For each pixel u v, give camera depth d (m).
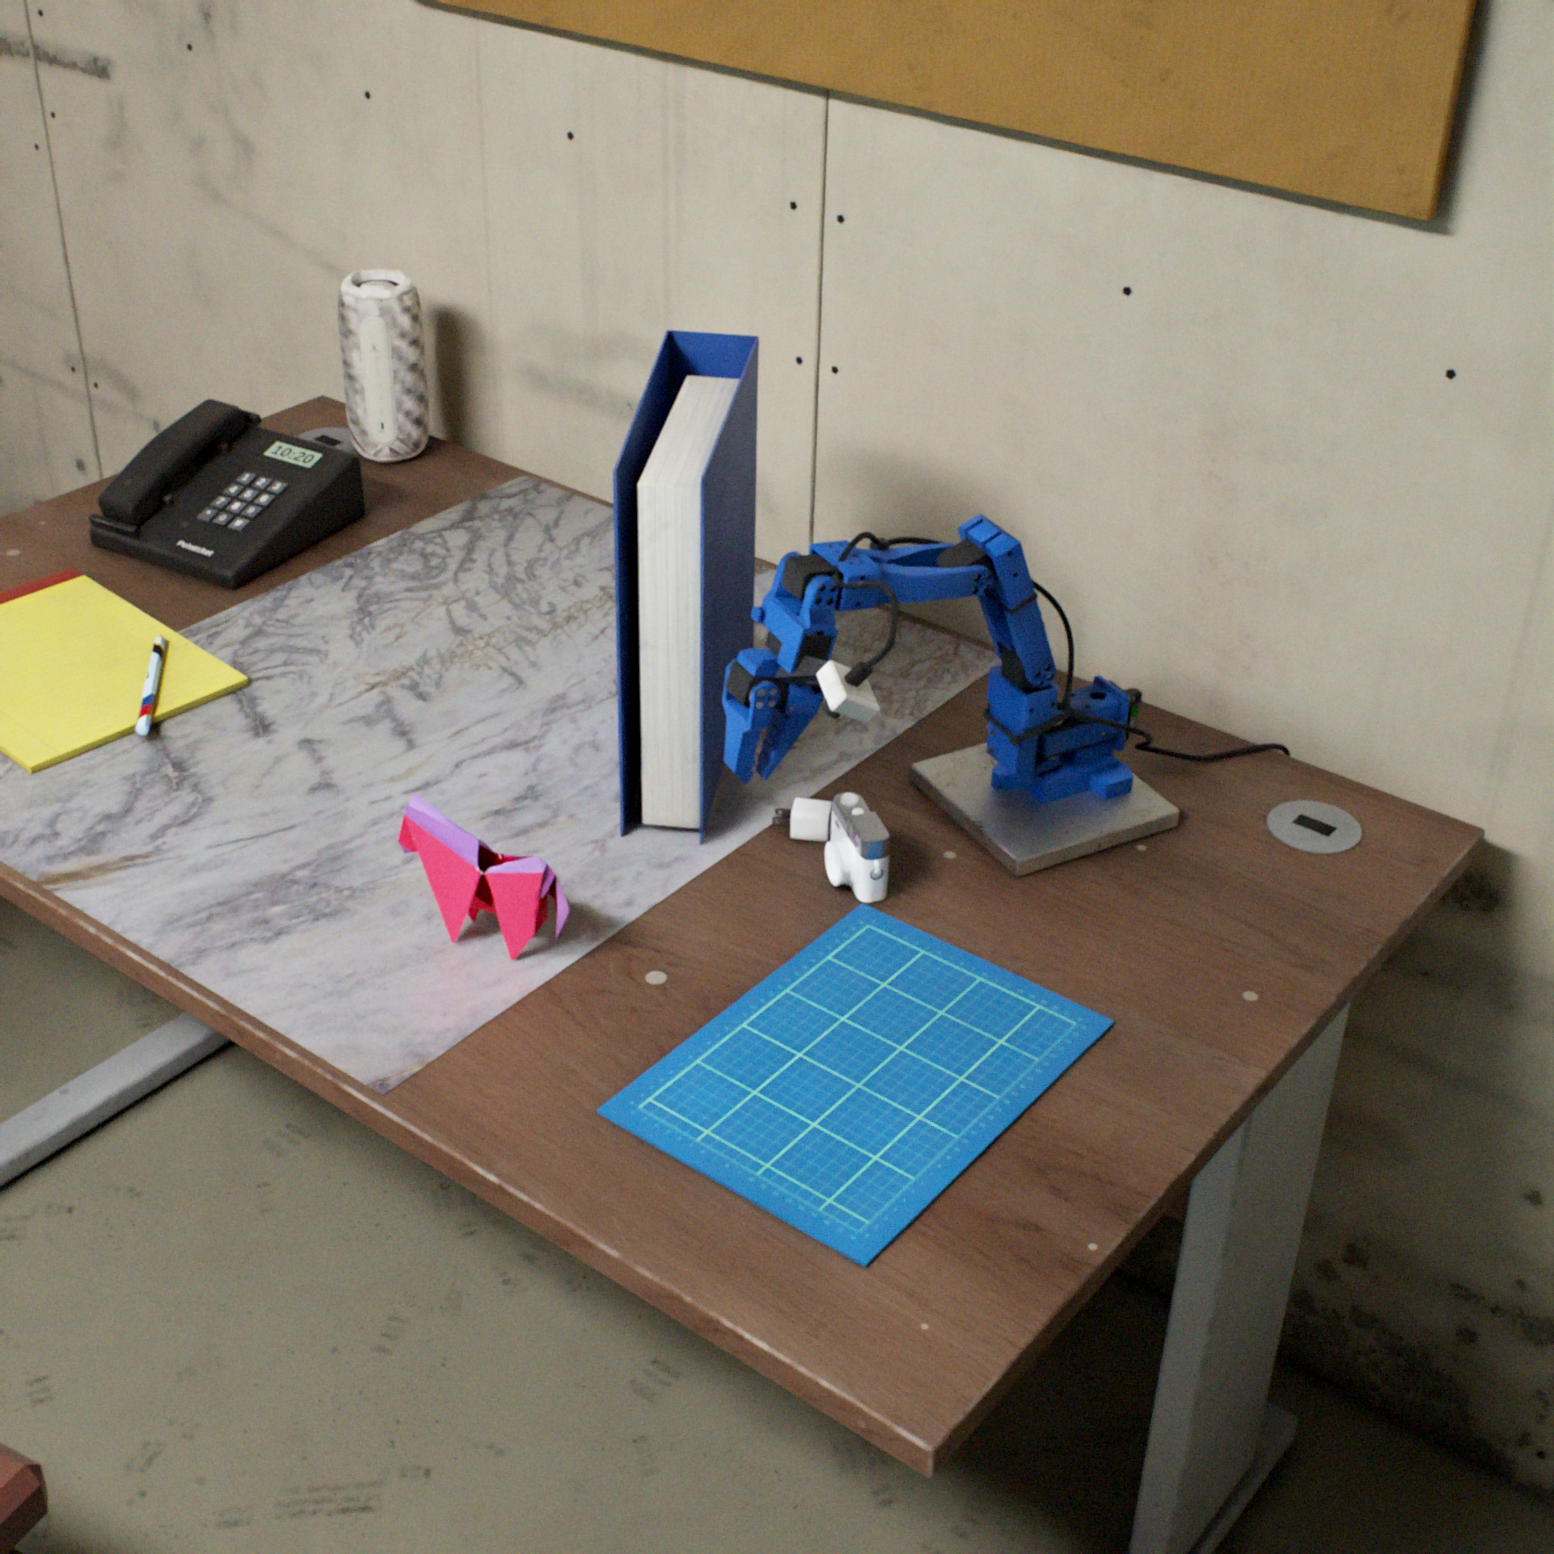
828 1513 1.991
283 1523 1.968
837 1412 1.202
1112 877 1.634
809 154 1.917
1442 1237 1.971
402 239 2.308
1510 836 1.752
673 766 1.631
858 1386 1.198
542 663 1.898
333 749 1.766
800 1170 1.344
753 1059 1.435
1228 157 1.628
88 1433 2.051
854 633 1.960
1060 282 1.804
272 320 2.511
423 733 1.791
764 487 2.122
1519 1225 1.910
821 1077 1.421
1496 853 1.767
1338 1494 2.023
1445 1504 2.016
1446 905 1.819
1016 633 1.581
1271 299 1.688
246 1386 2.105
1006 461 1.918
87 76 2.542
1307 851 1.669
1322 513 1.738
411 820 1.513
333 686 1.855
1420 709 1.756
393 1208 2.321
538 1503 1.994
